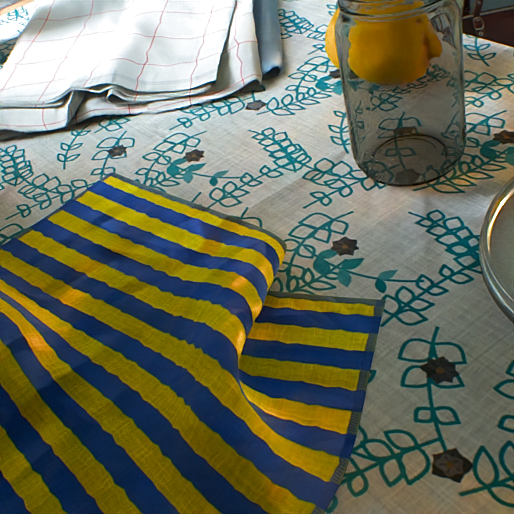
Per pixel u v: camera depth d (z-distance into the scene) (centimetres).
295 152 59.5
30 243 57.1
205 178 59.3
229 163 60.2
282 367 43.0
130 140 66.1
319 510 35.9
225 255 50.5
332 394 40.9
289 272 49.1
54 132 70.0
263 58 70.8
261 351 44.2
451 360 41.2
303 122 62.7
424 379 40.6
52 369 45.2
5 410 43.4
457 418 38.3
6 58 85.7
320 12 78.2
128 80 70.1
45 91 72.7
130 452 40.6
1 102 71.8
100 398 43.9
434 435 37.8
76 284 52.3
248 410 38.6
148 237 54.8
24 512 39.1
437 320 43.5
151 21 77.6
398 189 53.4
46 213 60.0
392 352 42.4
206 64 69.8
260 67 69.1
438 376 40.5
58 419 43.3
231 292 44.9
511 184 49.3
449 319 43.4
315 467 37.6
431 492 35.6
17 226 59.5
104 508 38.3
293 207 54.2
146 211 57.3
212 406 38.7
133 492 38.7
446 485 35.7
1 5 99.0
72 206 59.8
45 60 78.6
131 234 55.4
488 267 44.0
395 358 42.0
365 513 35.4
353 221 51.7
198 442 38.3
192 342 43.8
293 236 51.8
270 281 47.3
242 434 37.7
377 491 36.2
